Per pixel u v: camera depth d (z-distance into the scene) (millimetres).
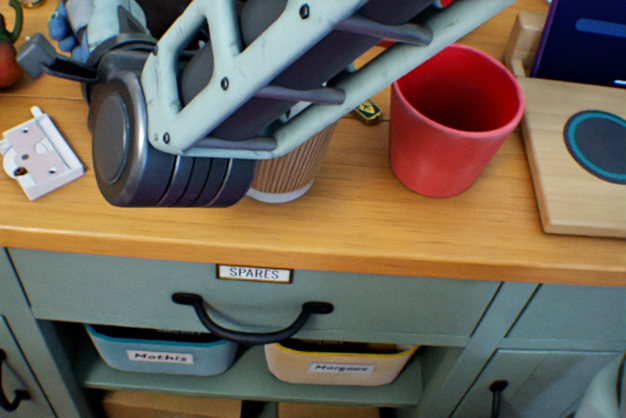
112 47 456
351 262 583
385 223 594
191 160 391
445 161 561
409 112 542
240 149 376
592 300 673
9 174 582
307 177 578
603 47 677
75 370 939
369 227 590
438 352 902
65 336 894
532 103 671
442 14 289
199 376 952
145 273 649
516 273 592
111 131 393
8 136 603
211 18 317
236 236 574
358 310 693
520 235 599
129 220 574
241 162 410
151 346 859
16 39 629
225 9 311
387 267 588
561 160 629
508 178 637
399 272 593
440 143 544
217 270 638
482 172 638
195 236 570
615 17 655
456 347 789
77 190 587
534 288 658
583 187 612
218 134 362
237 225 580
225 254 578
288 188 579
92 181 594
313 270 638
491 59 587
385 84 318
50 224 565
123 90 389
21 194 580
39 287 676
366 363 884
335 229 586
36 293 686
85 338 969
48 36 701
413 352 888
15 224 561
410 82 606
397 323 712
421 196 615
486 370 798
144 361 904
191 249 574
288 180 567
